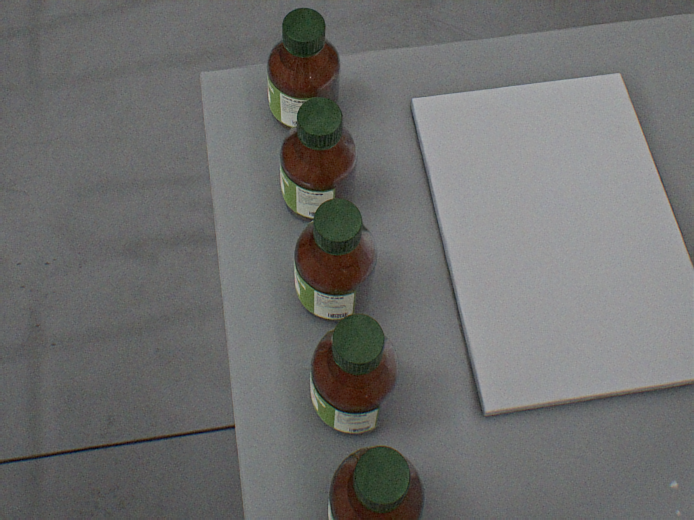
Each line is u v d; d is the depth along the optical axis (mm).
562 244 708
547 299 685
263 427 645
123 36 1796
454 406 654
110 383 1456
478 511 619
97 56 1772
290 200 707
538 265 699
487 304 682
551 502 623
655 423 650
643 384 654
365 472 531
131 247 1573
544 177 737
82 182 1635
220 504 1368
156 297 1529
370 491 526
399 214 730
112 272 1550
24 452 1402
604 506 622
